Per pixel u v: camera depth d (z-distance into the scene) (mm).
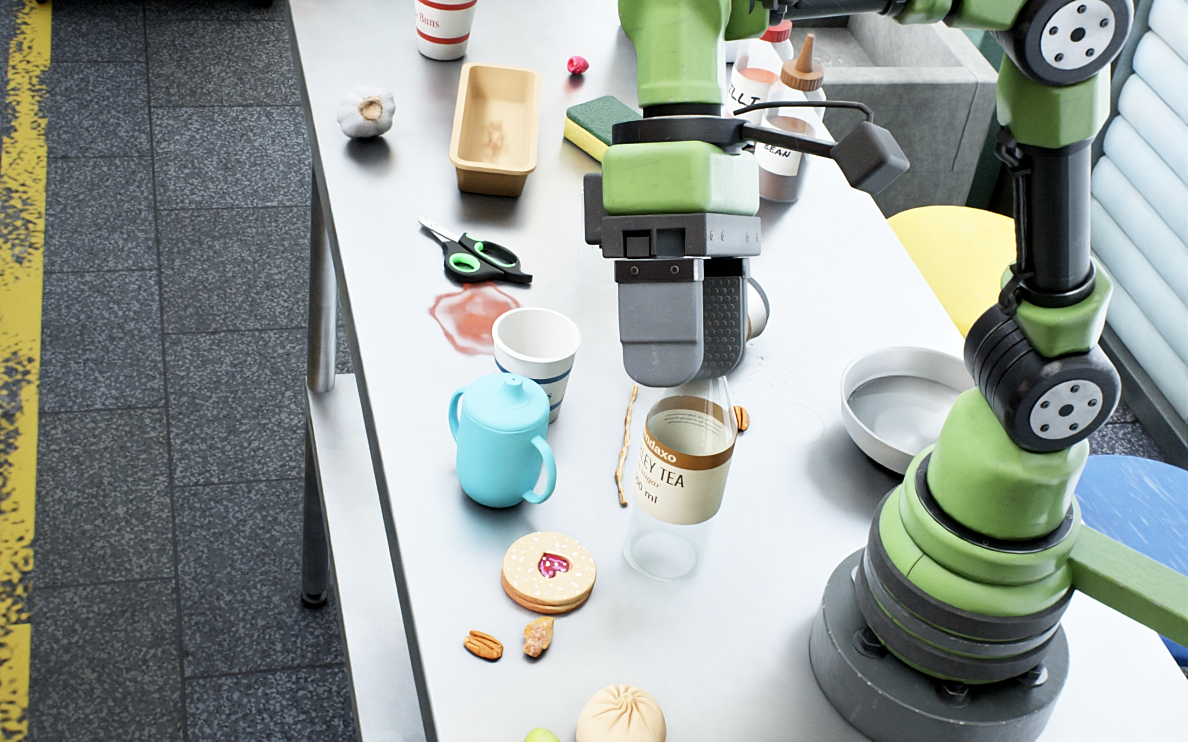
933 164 3076
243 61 3751
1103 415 1013
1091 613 1264
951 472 1057
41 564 2476
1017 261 960
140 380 2836
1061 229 935
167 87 3619
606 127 1692
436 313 1461
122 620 2410
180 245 3161
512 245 1560
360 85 1660
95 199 3247
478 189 1616
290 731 2290
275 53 3799
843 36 3486
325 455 2124
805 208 1678
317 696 2344
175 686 2327
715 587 1236
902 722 1113
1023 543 1061
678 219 768
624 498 1293
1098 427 1019
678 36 792
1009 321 1017
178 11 3901
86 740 2236
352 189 1602
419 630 1166
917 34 3203
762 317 1446
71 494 2600
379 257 1518
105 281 3043
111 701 2292
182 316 2989
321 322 2149
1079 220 934
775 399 1424
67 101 3522
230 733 2275
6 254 3067
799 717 1146
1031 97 872
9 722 2241
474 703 1120
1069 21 833
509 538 1250
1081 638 1241
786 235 1634
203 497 2631
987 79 2989
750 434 1383
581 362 1432
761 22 809
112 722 2265
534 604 1190
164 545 2538
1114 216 3188
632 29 808
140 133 3458
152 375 2850
